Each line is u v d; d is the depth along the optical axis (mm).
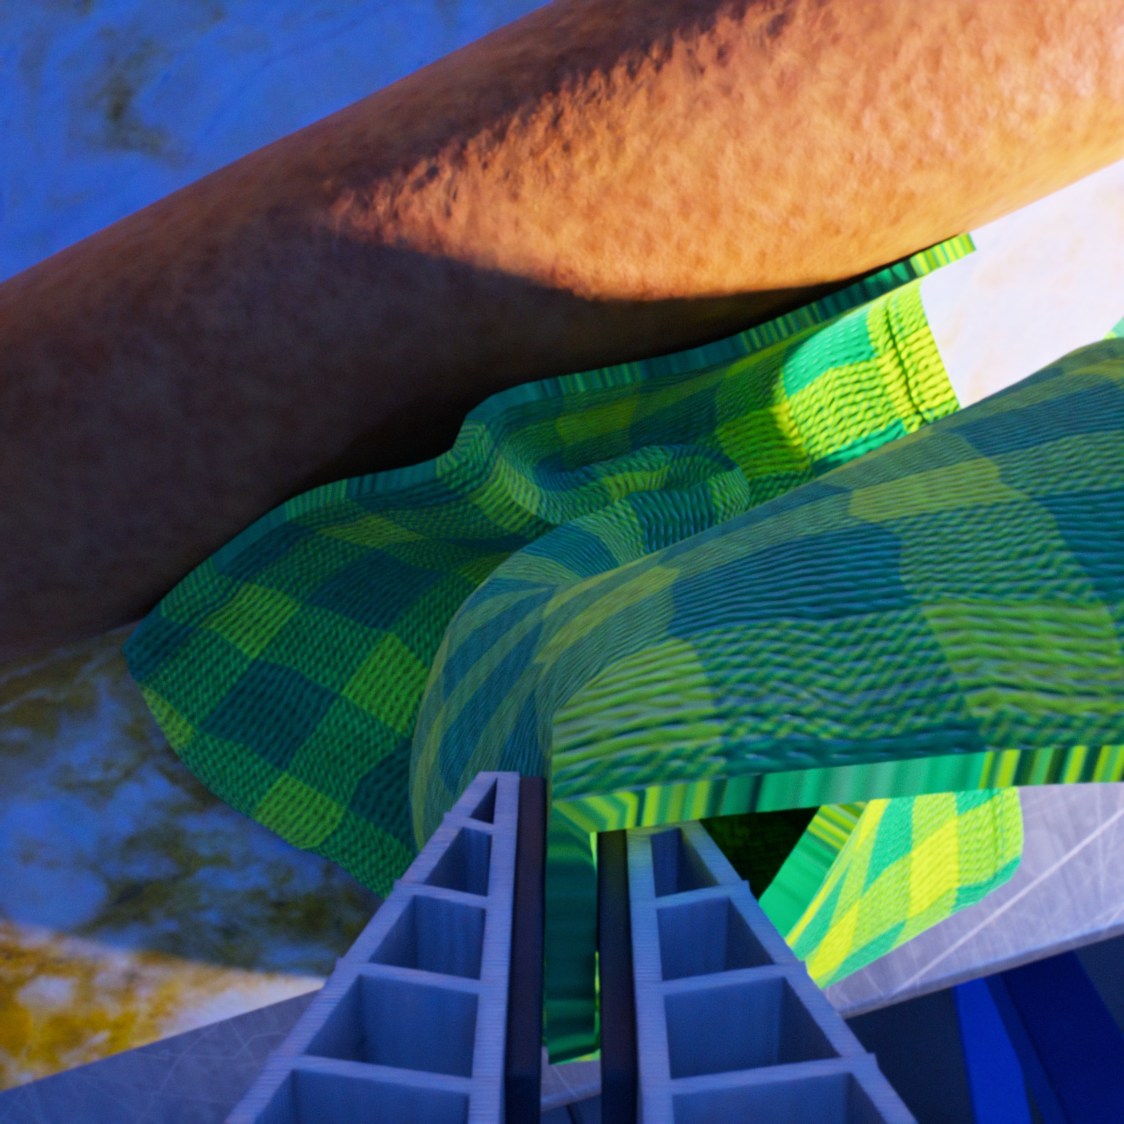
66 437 283
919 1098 1286
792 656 123
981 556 138
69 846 352
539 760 133
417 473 272
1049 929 338
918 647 125
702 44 267
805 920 254
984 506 148
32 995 357
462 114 275
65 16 327
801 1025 101
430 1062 104
